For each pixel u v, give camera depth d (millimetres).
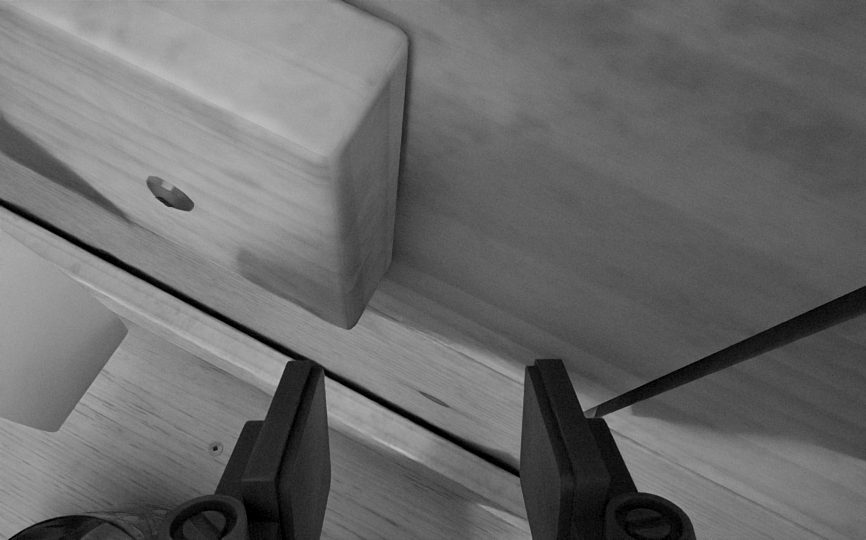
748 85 59
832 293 80
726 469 162
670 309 104
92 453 368
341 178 71
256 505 100
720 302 95
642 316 110
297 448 108
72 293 116
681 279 94
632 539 90
